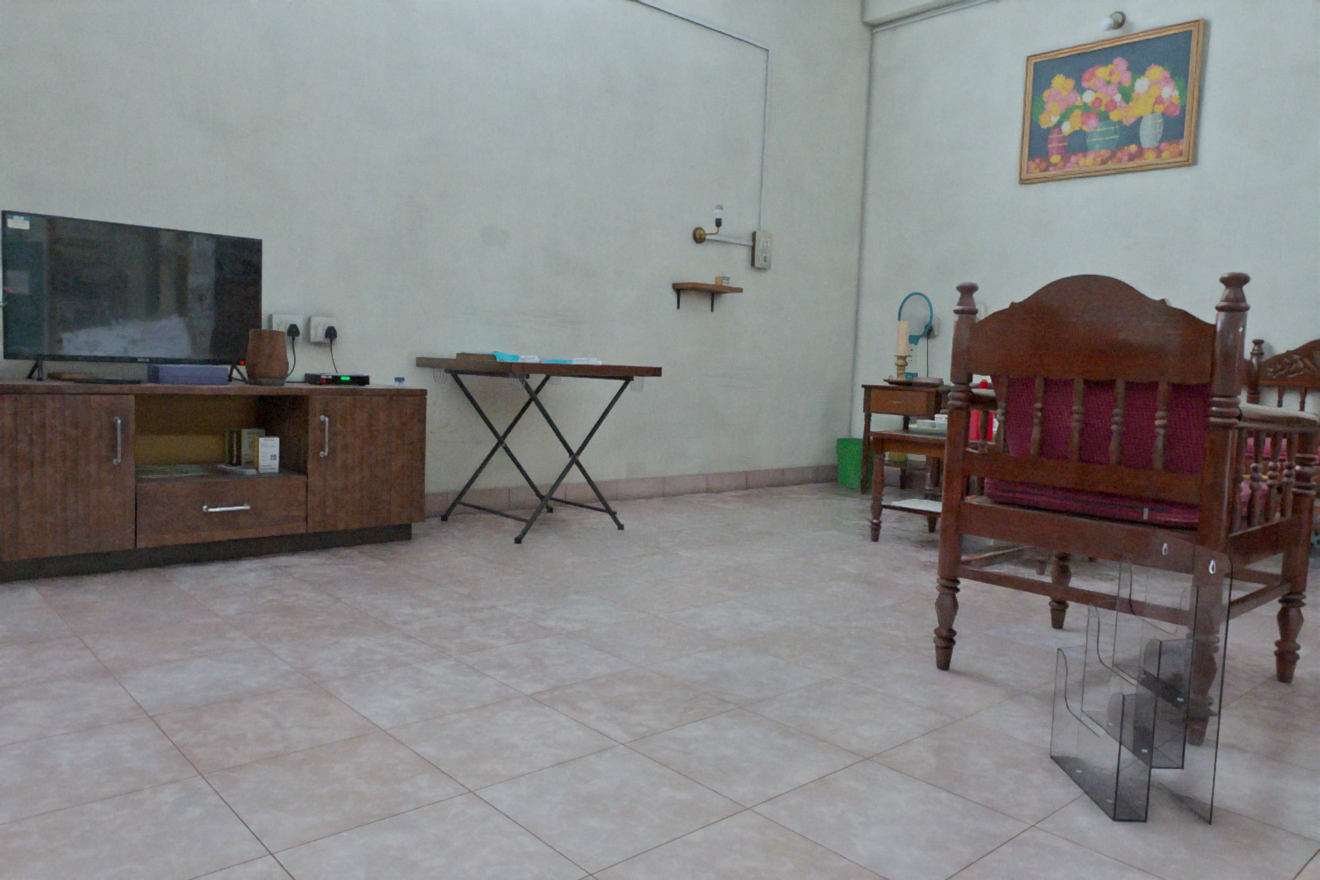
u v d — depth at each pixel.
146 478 2.883
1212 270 4.301
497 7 3.940
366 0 3.568
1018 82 4.963
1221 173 4.264
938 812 1.472
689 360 4.847
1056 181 4.825
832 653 2.270
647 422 4.691
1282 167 4.089
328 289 3.564
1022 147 4.924
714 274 4.915
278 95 3.384
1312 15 3.995
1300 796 1.582
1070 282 1.937
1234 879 1.308
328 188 3.532
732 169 4.938
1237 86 4.209
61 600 2.457
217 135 3.260
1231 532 1.834
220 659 2.048
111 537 2.729
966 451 2.118
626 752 1.649
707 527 3.940
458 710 1.811
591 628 2.398
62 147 2.962
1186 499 1.786
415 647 2.186
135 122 3.090
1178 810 1.512
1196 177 4.341
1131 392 1.921
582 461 4.440
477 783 1.507
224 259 3.145
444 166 3.840
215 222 3.279
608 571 3.049
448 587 2.757
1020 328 2.017
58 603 2.428
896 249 5.539
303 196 3.473
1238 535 1.833
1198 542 1.768
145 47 3.091
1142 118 4.491
